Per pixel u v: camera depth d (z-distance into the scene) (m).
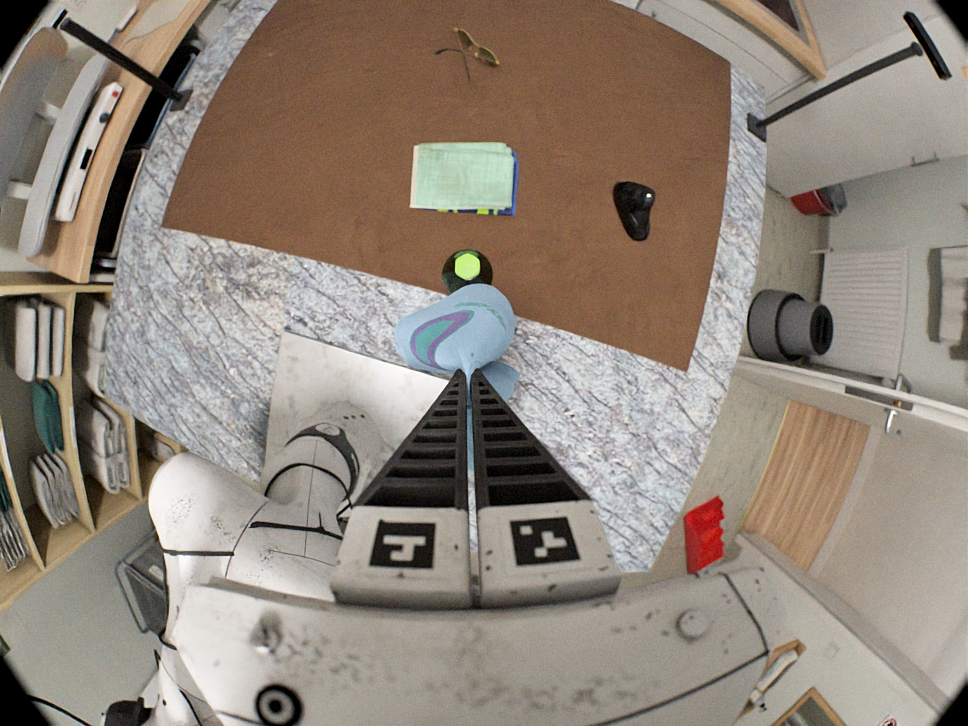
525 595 0.057
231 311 0.572
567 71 0.552
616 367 0.636
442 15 0.513
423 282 0.593
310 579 0.247
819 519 1.795
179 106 0.472
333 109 0.533
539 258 0.601
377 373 0.594
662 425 0.658
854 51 0.332
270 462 0.382
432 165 0.554
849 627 0.667
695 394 0.656
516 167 0.573
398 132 0.552
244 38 0.471
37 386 0.474
